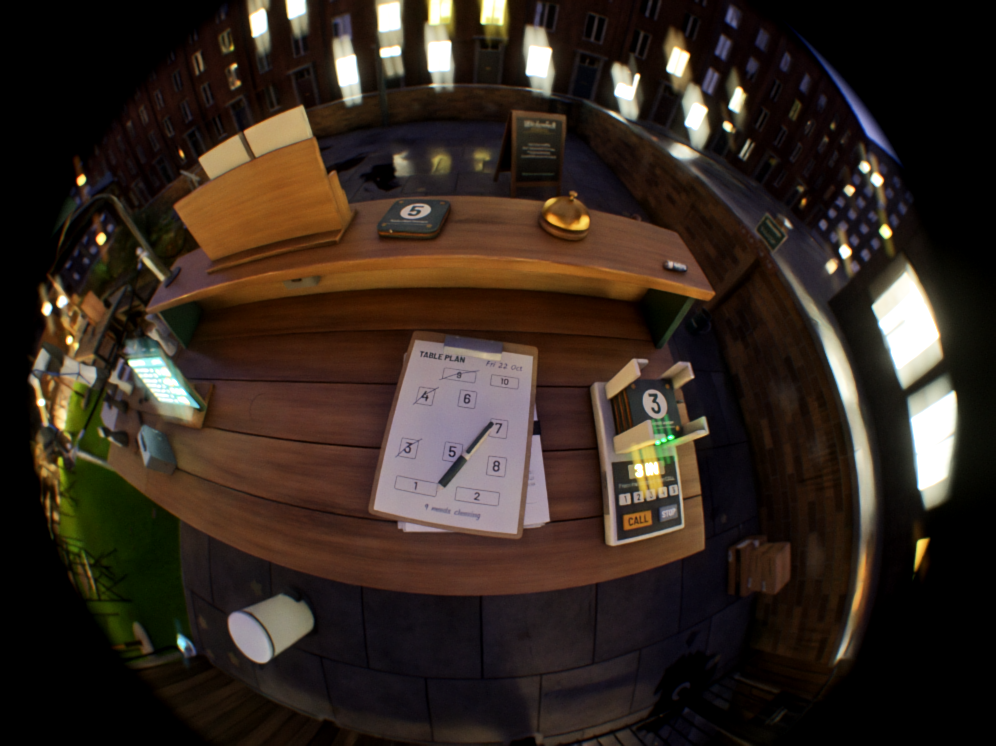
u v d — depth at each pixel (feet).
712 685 1.784
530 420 1.356
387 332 1.573
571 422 1.414
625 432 1.165
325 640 2.641
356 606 3.062
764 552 2.756
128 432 0.924
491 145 10.533
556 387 1.497
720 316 5.765
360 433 1.305
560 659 2.855
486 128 12.337
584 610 3.283
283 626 2.041
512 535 1.115
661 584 3.431
